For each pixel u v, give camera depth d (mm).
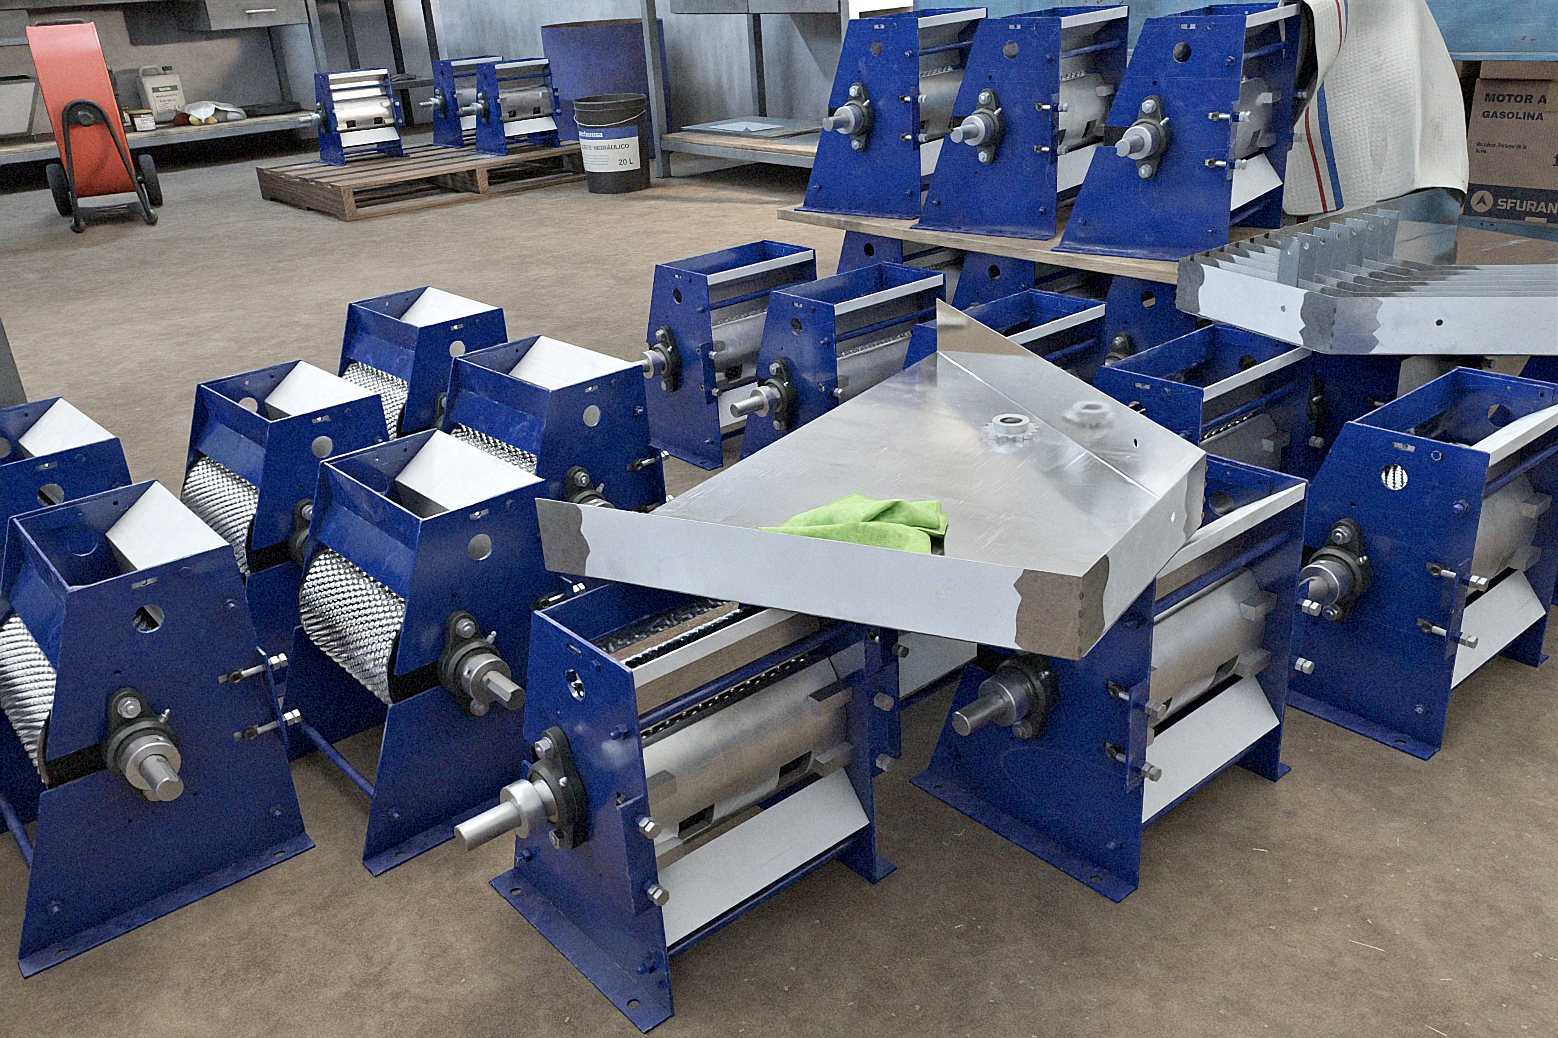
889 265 2309
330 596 1501
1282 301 1731
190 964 1297
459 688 1409
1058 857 1357
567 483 1786
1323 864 1331
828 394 2112
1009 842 1390
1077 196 2390
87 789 1309
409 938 1310
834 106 2581
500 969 1262
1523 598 1603
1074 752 1317
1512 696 1591
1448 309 1624
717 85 6198
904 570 1053
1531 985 1172
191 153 7311
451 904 1353
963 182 2388
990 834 1404
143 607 1529
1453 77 2241
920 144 2663
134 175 5081
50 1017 1244
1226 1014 1158
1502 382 1568
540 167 5997
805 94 5754
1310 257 1710
